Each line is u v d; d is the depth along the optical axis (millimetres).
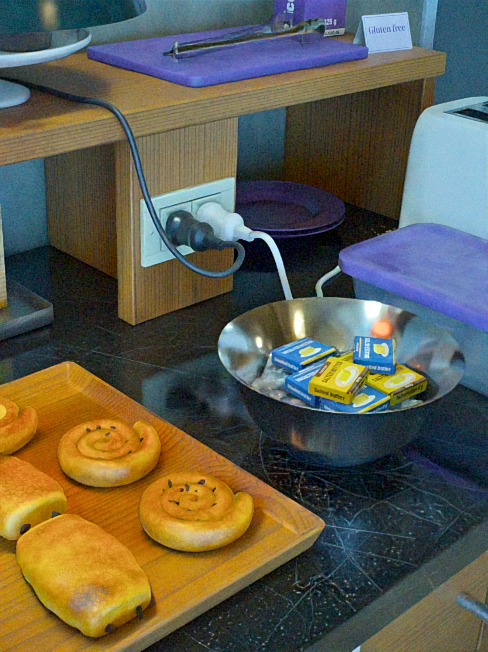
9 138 841
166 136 967
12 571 671
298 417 745
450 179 1079
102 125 904
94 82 1018
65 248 1189
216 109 995
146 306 1028
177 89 1001
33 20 507
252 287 1122
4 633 618
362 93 1314
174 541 684
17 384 872
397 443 776
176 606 646
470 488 789
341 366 796
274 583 682
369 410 767
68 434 781
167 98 966
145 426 794
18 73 1045
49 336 998
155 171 973
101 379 925
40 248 1204
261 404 763
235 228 995
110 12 536
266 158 1438
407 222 1146
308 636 637
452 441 850
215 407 887
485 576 846
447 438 854
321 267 1181
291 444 777
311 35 1168
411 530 739
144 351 977
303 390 788
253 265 1179
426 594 728
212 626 642
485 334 921
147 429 790
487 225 1059
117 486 762
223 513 703
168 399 897
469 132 1050
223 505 707
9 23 503
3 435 779
